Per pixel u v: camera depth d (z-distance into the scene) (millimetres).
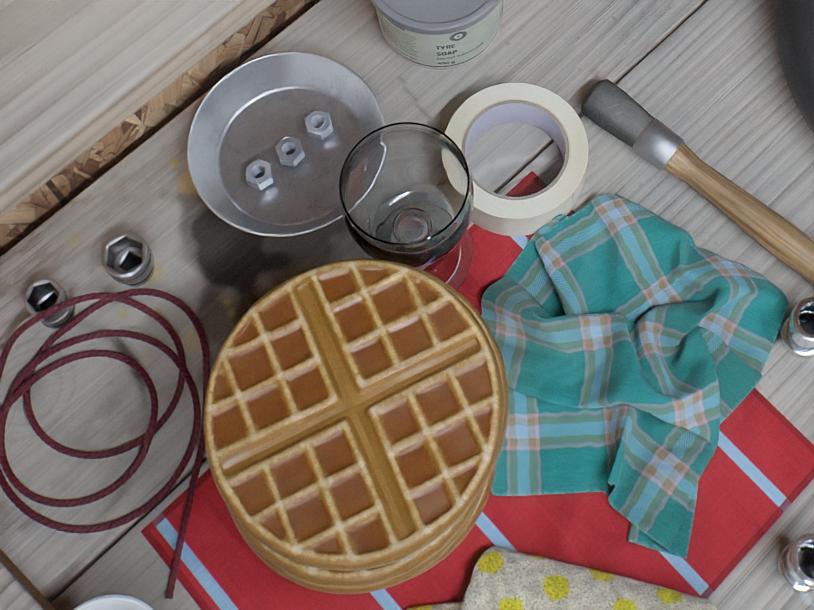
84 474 979
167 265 1048
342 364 831
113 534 960
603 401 972
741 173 1079
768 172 1079
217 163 1070
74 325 1024
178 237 1058
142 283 1038
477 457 802
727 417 992
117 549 956
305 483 798
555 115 1060
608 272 1036
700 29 1137
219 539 957
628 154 1087
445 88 1114
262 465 801
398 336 836
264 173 1051
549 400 986
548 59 1125
